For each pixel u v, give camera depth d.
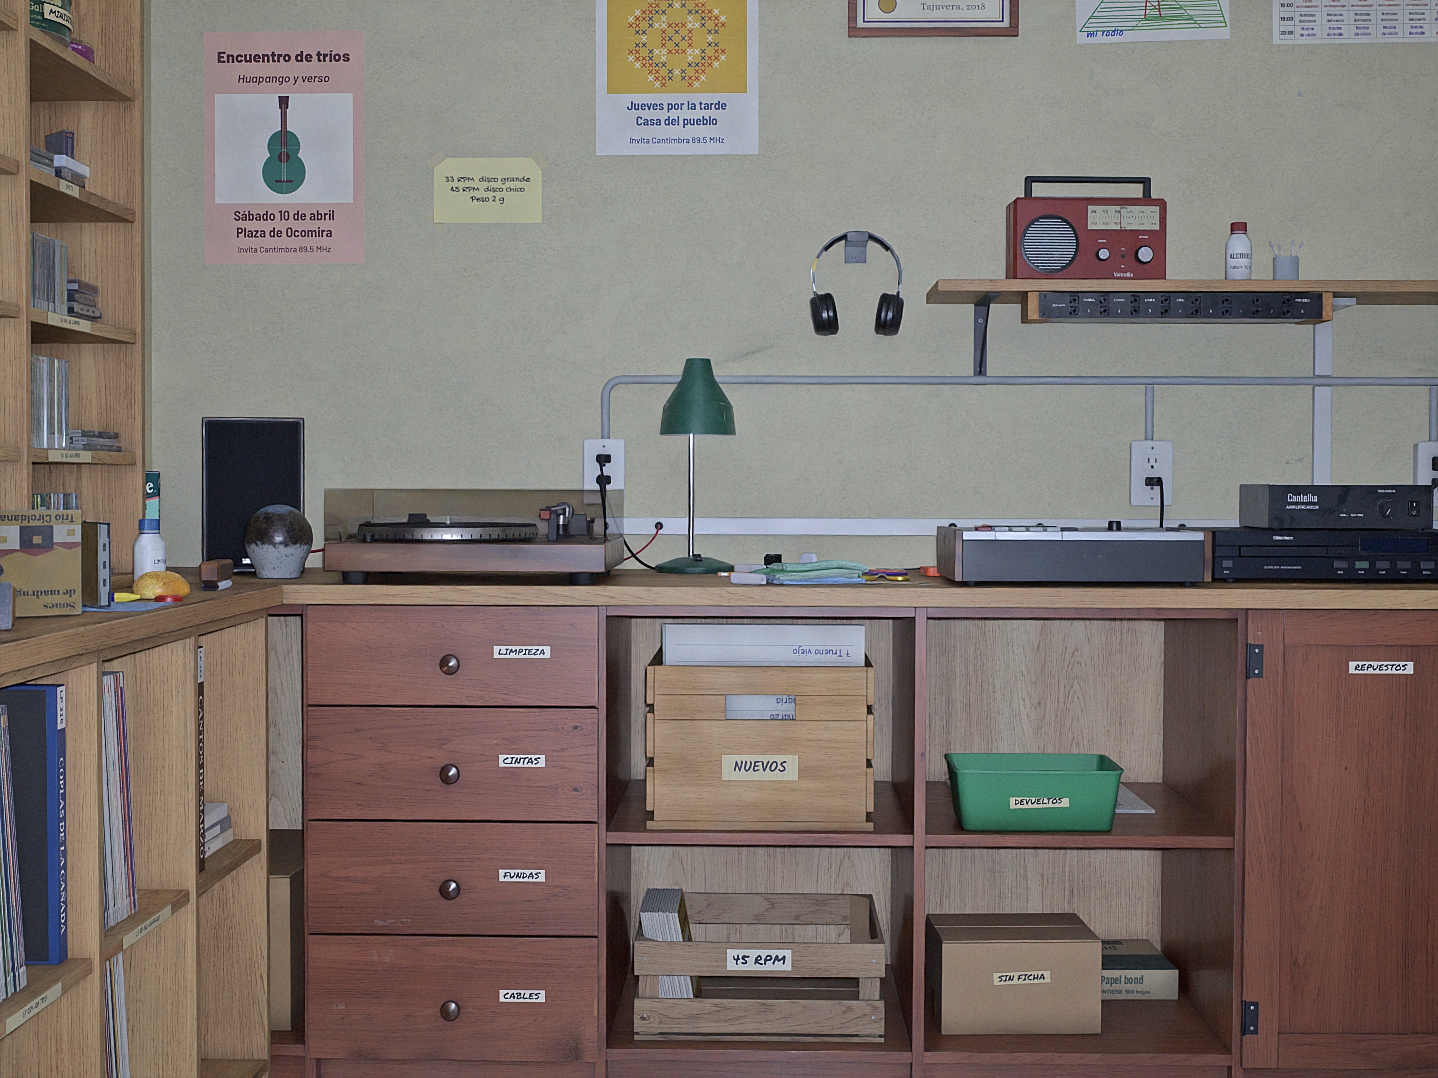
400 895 2.887
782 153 3.399
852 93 3.392
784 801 2.921
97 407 2.822
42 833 2.086
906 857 3.034
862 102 3.392
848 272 3.402
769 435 3.414
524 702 2.874
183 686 2.476
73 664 2.043
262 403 3.436
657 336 3.414
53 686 2.082
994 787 2.904
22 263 2.375
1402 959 2.858
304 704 2.902
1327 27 3.366
